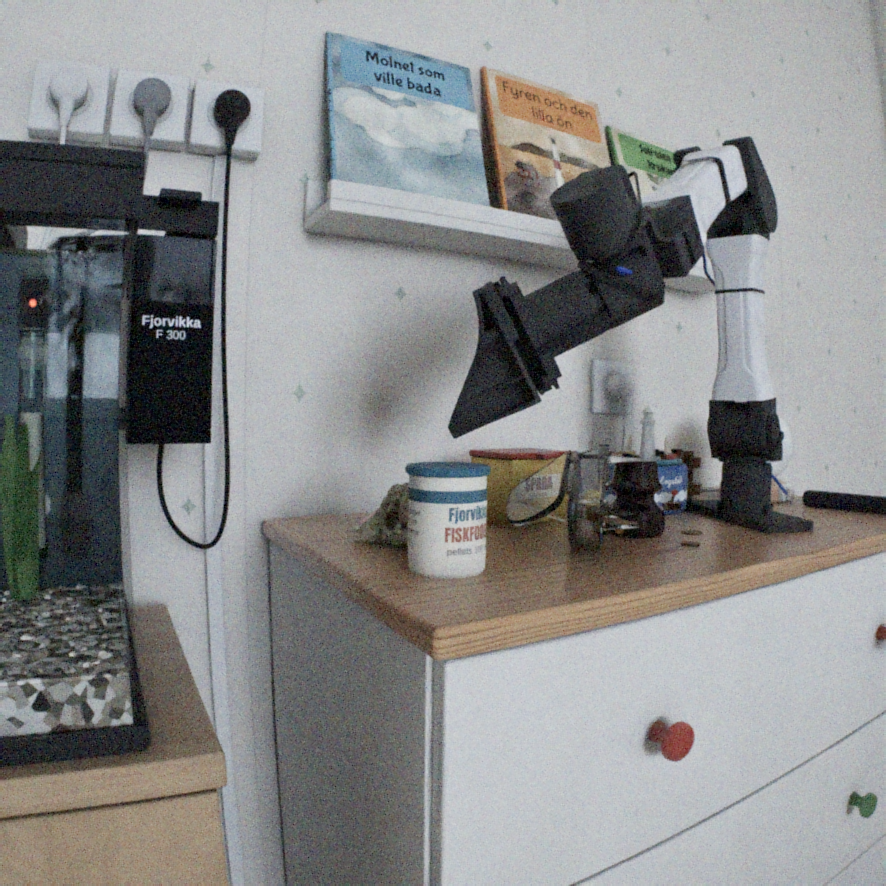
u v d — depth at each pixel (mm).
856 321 1413
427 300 859
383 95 782
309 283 781
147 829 345
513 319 532
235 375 743
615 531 608
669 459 833
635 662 471
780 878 620
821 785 643
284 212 760
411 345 850
